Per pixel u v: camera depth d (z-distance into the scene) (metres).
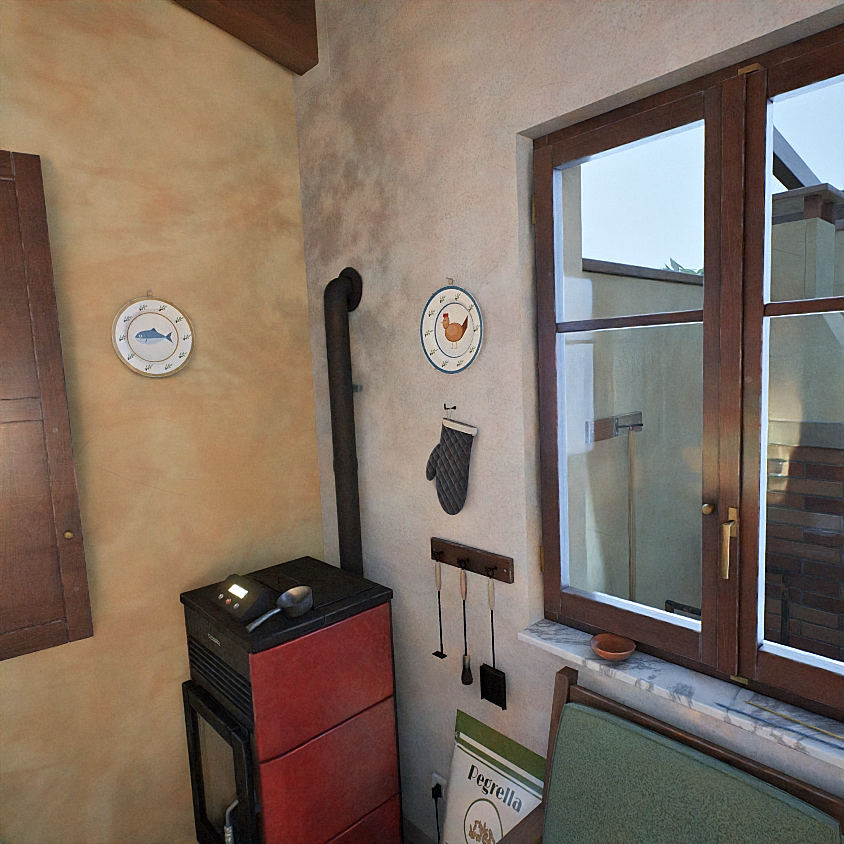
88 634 1.616
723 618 1.223
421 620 1.932
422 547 1.889
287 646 1.527
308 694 1.578
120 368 1.794
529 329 1.534
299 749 1.567
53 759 1.724
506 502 1.608
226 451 2.037
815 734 1.100
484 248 1.569
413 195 1.745
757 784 1.082
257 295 2.086
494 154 1.512
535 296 1.545
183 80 1.878
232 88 1.987
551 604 1.562
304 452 2.248
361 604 1.685
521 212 1.488
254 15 1.850
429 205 1.701
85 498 1.747
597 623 1.463
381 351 1.934
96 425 1.757
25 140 1.604
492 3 1.466
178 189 1.884
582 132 1.398
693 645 1.288
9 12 1.566
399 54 1.725
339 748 1.657
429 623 1.904
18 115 1.591
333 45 1.946
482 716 1.769
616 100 1.294
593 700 1.382
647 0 1.190
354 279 1.969
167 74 1.844
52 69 1.638
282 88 2.112
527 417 1.547
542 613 1.638
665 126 1.213
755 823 1.048
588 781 1.275
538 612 1.624
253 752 1.550
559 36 1.341
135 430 1.832
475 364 1.637
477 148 1.550
